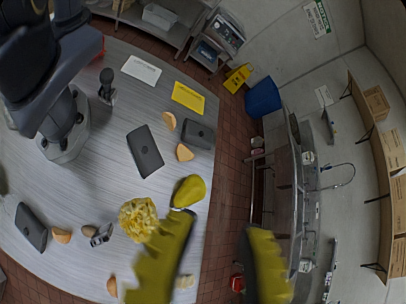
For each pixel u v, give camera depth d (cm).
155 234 5.7
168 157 33.7
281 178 132.0
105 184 22.7
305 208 132.0
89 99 21.9
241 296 149.7
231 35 119.3
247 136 224.6
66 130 14.1
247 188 197.0
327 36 79.5
